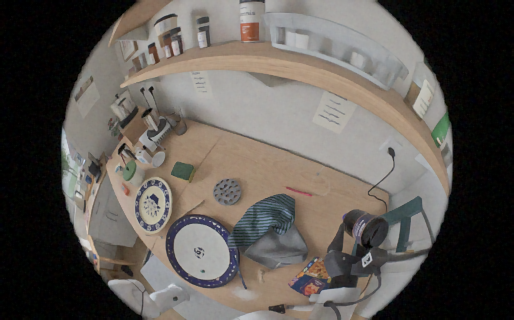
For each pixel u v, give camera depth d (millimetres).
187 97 546
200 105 559
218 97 475
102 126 557
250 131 566
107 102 524
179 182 455
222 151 535
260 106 434
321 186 444
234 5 151
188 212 388
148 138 492
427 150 51
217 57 123
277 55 112
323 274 236
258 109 449
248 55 112
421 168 189
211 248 320
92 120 386
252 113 477
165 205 383
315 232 353
